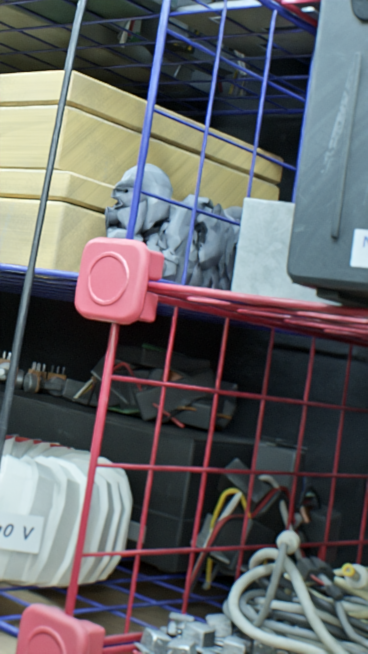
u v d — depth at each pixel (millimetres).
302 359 841
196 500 720
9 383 544
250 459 765
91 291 527
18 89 648
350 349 693
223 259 616
